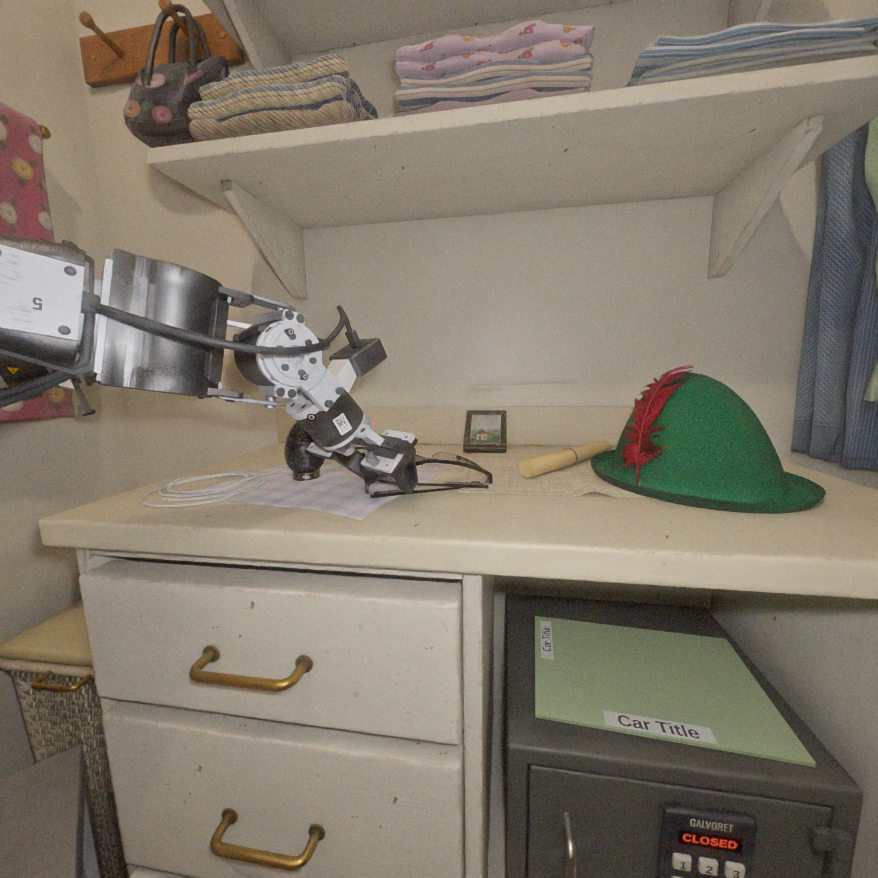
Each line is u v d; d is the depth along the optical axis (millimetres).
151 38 696
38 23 727
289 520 389
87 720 627
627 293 701
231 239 805
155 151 523
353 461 479
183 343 280
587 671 568
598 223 692
